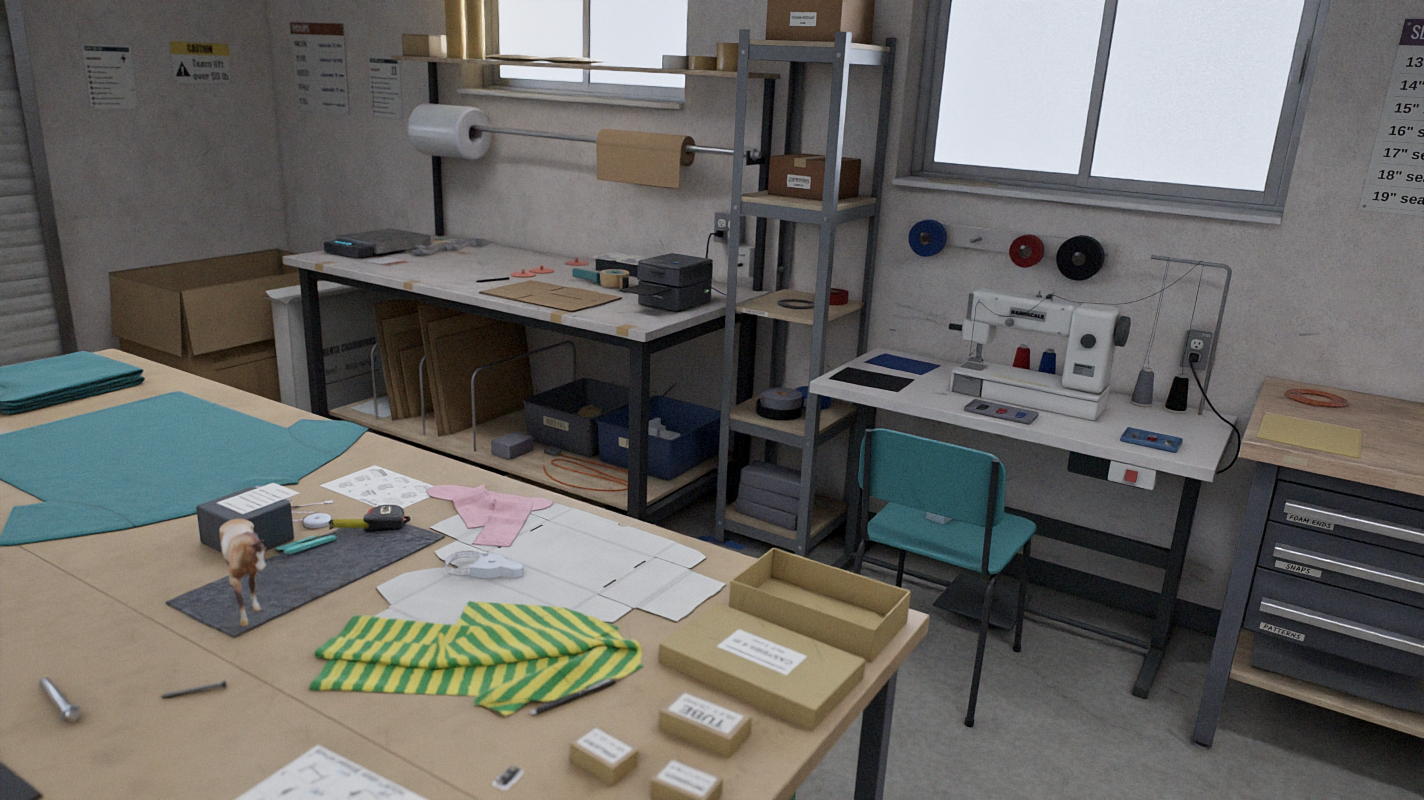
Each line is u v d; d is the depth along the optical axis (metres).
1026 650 3.165
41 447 2.172
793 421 3.574
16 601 1.586
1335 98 2.759
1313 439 2.470
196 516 1.898
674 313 3.440
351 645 1.498
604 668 1.476
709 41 3.749
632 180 3.849
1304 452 2.383
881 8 3.371
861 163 3.545
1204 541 3.235
